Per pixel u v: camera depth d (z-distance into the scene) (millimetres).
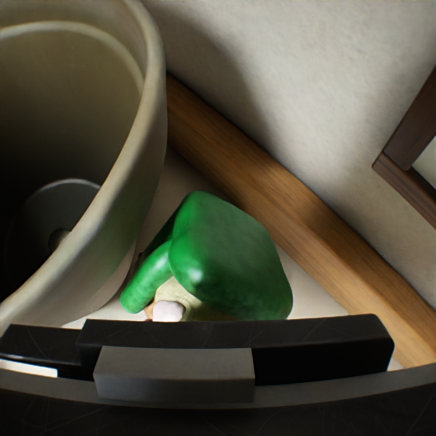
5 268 324
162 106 154
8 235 338
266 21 198
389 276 265
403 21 131
